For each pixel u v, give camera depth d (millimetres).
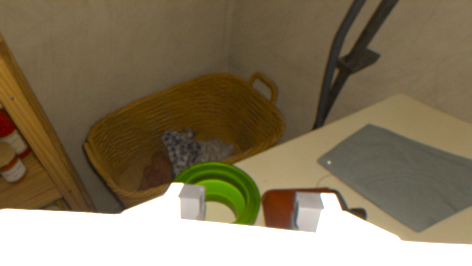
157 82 936
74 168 1112
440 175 348
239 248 73
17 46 718
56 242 92
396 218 346
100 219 98
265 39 718
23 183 873
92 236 90
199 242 78
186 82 835
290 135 810
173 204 119
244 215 355
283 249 69
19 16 656
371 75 519
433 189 344
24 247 93
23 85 773
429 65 449
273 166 435
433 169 353
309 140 432
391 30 473
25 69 781
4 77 499
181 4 731
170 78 934
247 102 803
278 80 746
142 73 893
